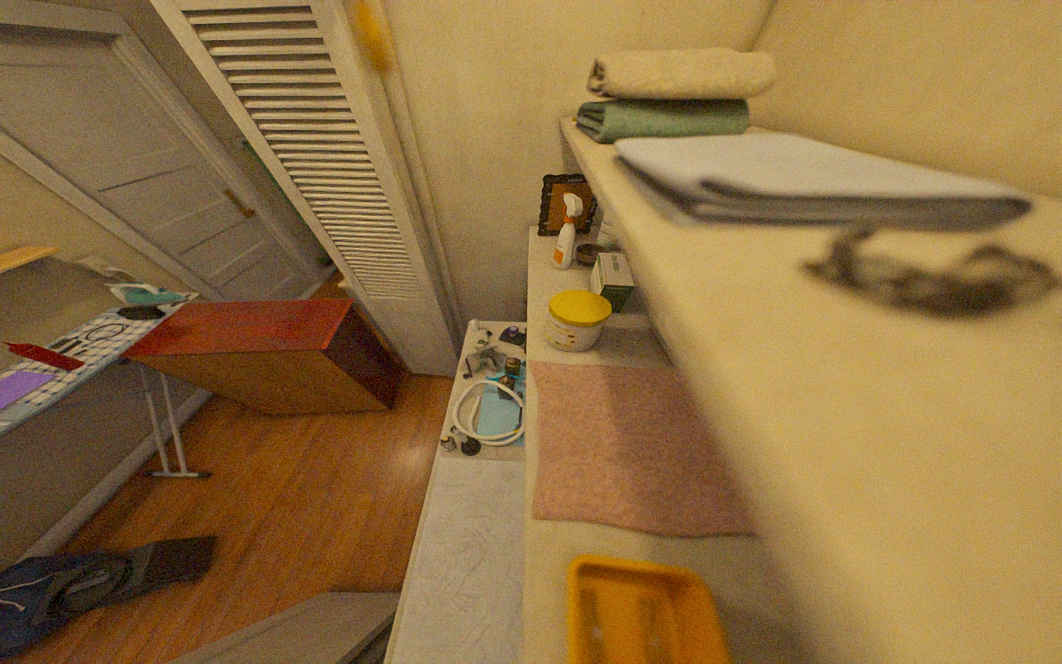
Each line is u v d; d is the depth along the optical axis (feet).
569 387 1.654
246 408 6.040
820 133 1.549
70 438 4.346
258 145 2.498
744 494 1.225
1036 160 0.887
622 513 1.177
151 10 5.005
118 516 4.575
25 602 3.366
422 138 2.695
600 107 1.559
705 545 1.107
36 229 3.943
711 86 1.275
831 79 1.507
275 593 3.879
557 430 1.452
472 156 2.811
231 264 6.882
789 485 0.269
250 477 5.002
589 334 1.691
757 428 0.311
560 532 1.142
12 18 3.637
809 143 1.039
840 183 0.768
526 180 2.987
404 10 2.002
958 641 0.194
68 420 4.317
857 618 0.210
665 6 1.925
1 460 3.768
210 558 4.151
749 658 0.894
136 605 3.803
